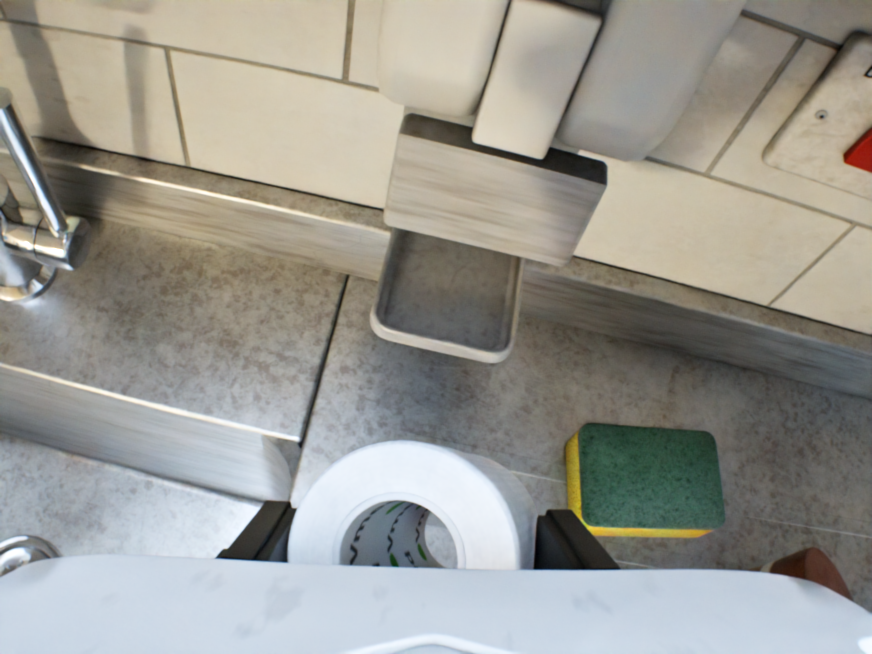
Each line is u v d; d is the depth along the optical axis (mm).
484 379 462
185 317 448
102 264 455
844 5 258
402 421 439
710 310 446
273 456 448
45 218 363
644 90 209
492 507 120
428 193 269
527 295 466
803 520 448
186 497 584
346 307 471
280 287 470
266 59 343
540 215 270
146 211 453
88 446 550
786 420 485
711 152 346
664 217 397
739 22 277
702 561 424
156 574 67
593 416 462
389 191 273
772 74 296
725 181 364
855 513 458
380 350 460
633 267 444
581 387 471
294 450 420
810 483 464
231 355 441
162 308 448
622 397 472
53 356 419
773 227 385
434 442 434
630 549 421
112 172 422
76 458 581
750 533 439
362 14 310
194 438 464
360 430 431
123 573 66
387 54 216
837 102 289
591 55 206
